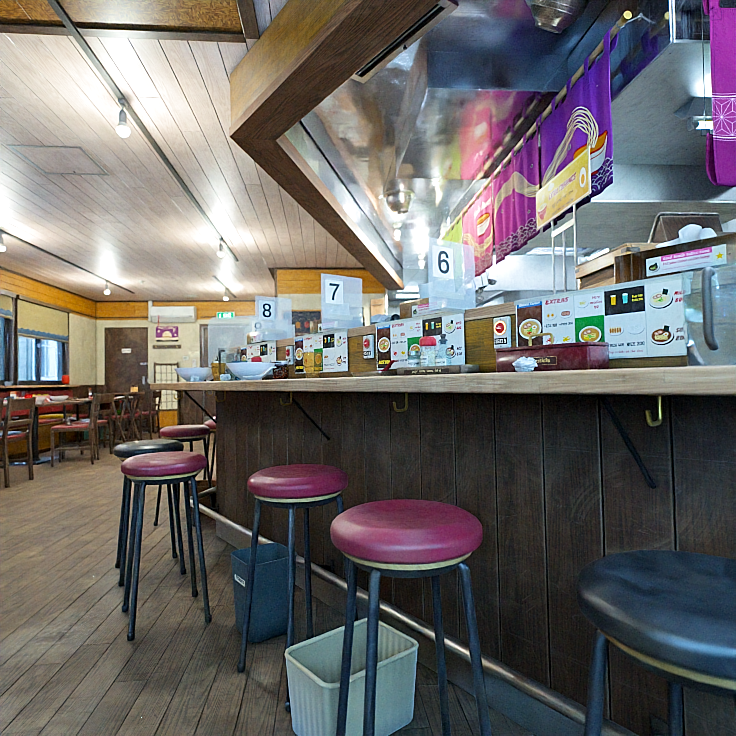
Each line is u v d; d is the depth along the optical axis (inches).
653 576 28.24
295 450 89.82
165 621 76.68
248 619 63.01
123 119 113.53
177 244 233.72
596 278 80.46
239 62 102.37
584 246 149.76
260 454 101.04
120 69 104.09
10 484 188.18
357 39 76.46
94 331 381.31
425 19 90.00
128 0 85.64
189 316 381.80
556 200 94.26
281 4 87.00
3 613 80.75
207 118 123.60
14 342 281.96
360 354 78.52
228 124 126.60
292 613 56.60
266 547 78.18
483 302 300.94
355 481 75.43
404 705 52.26
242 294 367.57
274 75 90.00
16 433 193.10
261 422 100.72
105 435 294.77
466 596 38.89
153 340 386.79
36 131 128.74
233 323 391.97
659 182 113.13
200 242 231.06
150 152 141.11
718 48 69.12
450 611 60.15
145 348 386.13
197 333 389.57
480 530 39.77
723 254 40.77
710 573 28.58
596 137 84.83
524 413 52.03
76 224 202.62
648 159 110.44
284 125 101.43
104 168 151.02
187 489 83.79
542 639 50.35
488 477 55.69
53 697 58.69
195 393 388.10
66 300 340.41
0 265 268.40
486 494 55.91
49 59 100.69
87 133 130.07
